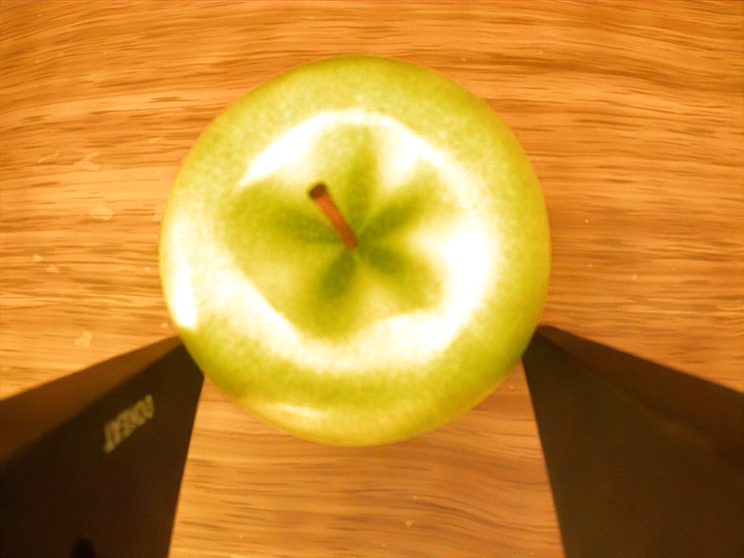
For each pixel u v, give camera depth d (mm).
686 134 164
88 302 170
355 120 92
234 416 162
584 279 160
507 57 172
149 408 93
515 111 169
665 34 170
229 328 90
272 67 177
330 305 95
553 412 104
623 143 165
